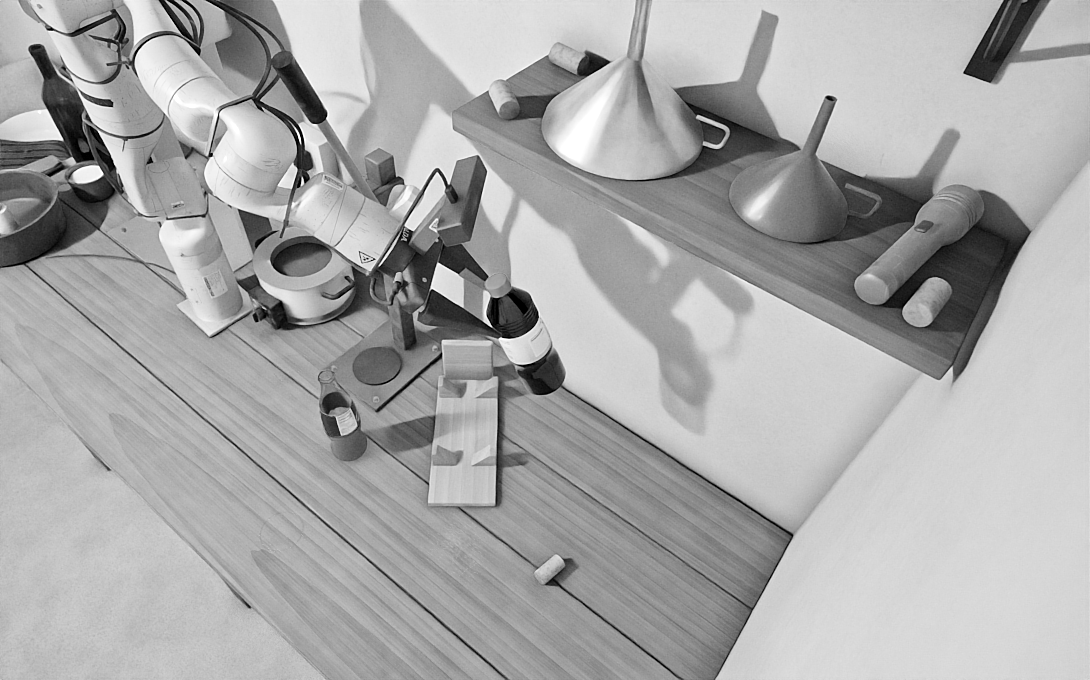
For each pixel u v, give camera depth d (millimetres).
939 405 576
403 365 1305
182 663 1735
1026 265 572
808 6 652
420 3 957
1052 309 409
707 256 644
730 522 1148
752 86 732
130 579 1860
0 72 1878
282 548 1070
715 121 701
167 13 816
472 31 929
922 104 641
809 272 614
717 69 745
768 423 1029
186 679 1712
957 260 638
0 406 2180
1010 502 289
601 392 1254
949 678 245
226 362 1294
